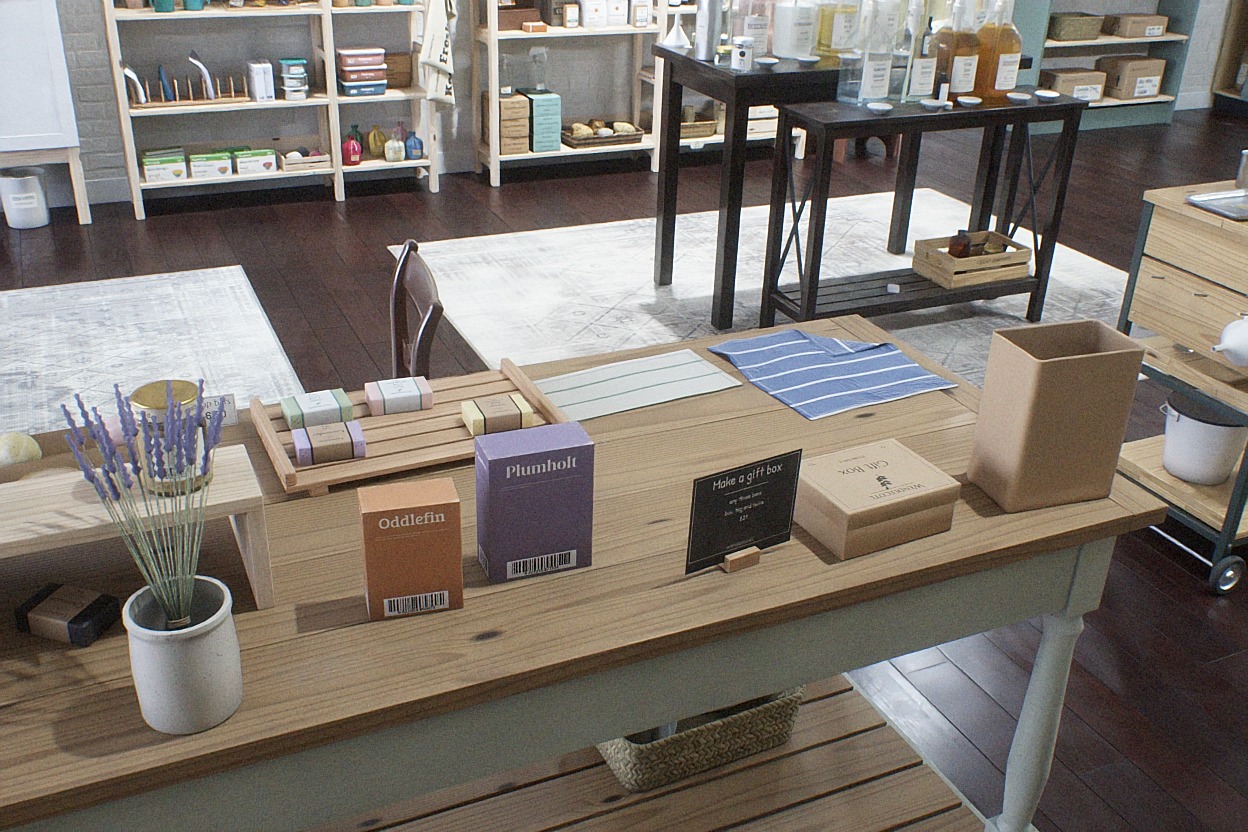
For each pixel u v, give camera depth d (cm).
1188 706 248.5
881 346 197.5
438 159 586.8
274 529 143.0
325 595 131.4
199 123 534.9
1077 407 147.5
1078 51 727.1
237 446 131.9
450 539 125.9
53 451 156.7
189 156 538.0
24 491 122.0
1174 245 281.8
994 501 154.1
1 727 111.3
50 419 345.4
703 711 138.7
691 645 129.4
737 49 376.5
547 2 564.9
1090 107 748.2
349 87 527.0
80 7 496.9
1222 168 648.5
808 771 195.6
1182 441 299.7
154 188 537.5
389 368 385.0
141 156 529.6
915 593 145.7
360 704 115.7
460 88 577.6
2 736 110.3
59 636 122.4
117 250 476.7
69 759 107.9
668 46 419.4
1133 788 226.7
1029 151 425.5
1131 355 146.6
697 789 191.2
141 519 111.5
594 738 133.1
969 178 613.9
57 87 476.7
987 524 149.1
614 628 127.8
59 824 109.2
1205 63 775.1
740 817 186.2
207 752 109.3
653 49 424.1
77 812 109.4
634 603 131.9
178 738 110.8
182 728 110.6
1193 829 217.9
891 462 149.0
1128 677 256.4
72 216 513.2
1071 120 404.0
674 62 411.4
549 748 130.9
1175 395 308.9
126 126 494.1
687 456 162.5
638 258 486.4
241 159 521.3
